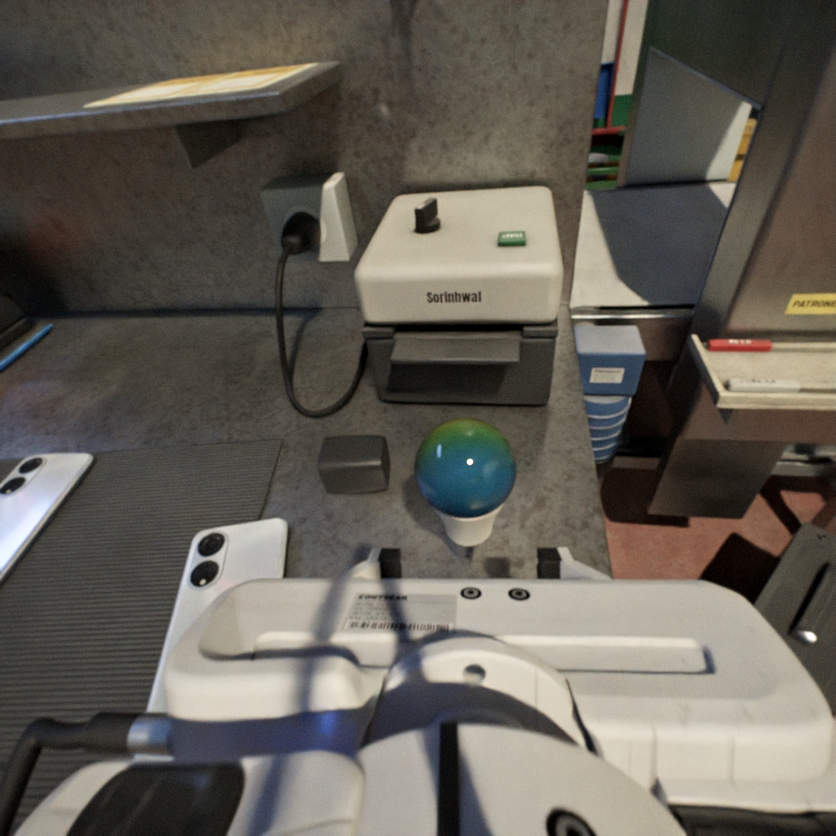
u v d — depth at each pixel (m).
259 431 0.469
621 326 0.801
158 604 0.338
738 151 2.657
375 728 0.132
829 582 0.880
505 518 0.363
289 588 0.187
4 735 0.284
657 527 1.276
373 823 0.074
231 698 0.125
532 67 0.427
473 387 0.440
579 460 0.398
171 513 0.399
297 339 0.591
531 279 0.357
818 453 1.163
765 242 0.587
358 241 0.569
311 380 0.523
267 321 0.633
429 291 0.378
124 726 0.140
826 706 0.121
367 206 0.538
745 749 0.114
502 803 0.073
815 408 0.579
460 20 0.412
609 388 0.800
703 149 1.195
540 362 0.409
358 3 0.415
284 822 0.078
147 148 0.531
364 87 0.458
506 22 0.409
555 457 0.403
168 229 0.597
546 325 0.389
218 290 0.650
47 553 0.382
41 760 0.272
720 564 1.181
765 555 1.186
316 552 0.359
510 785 0.076
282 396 0.508
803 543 0.962
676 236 1.020
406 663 0.131
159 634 0.321
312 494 0.402
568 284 0.565
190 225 0.589
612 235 1.058
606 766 0.085
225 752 0.128
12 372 0.606
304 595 0.181
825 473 1.109
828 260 0.589
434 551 0.349
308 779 0.085
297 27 0.434
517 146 0.473
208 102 0.344
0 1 0.456
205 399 0.518
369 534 0.366
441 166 0.496
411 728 0.131
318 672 0.125
